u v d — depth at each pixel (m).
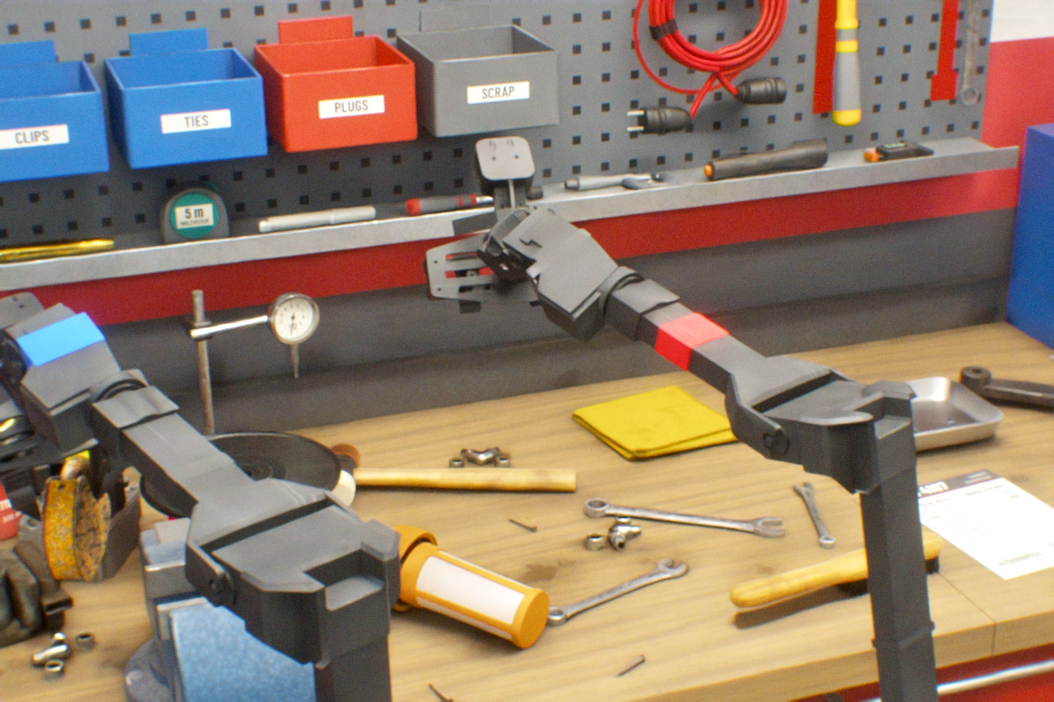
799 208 2.294
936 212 2.370
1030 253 2.360
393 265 2.127
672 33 2.035
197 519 1.028
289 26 1.936
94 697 1.598
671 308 1.331
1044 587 1.765
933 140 2.285
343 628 0.976
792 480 1.992
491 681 1.616
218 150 1.807
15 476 1.288
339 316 2.128
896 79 2.231
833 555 1.830
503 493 1.969
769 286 2.323
